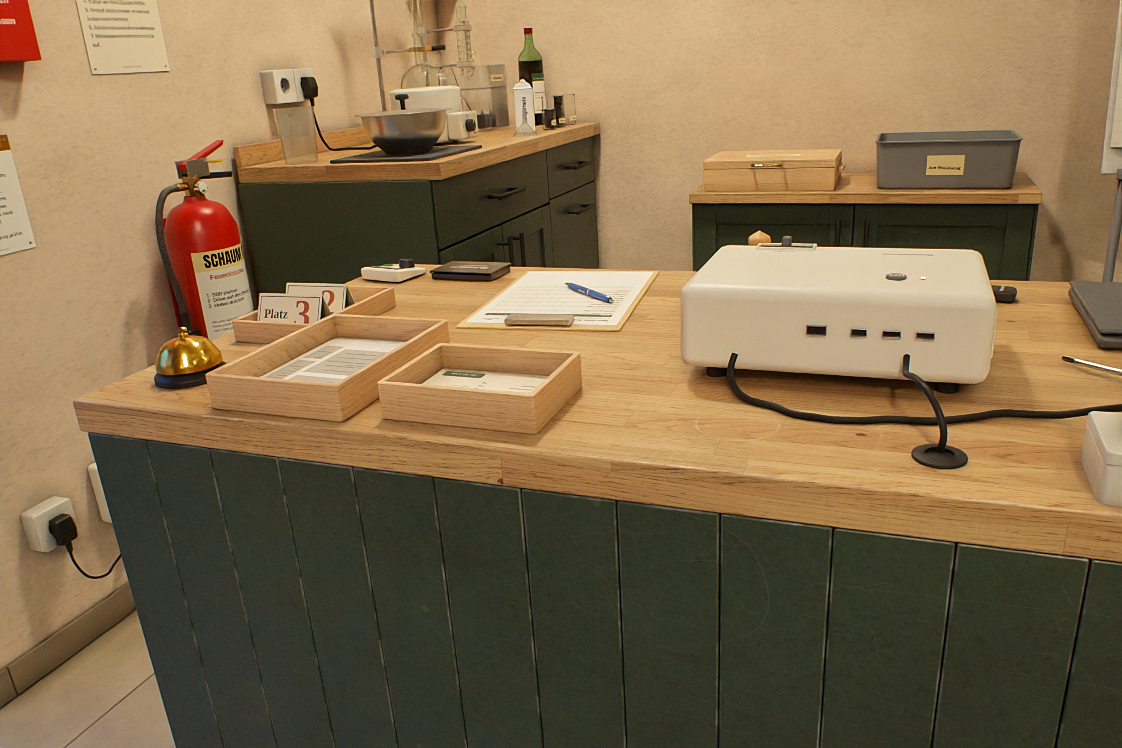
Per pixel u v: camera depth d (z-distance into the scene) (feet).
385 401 2.824
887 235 7.621
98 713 5.261
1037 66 7.775
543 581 2.704
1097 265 8.154
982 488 2.164
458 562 2.806
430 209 6.375
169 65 6.252
